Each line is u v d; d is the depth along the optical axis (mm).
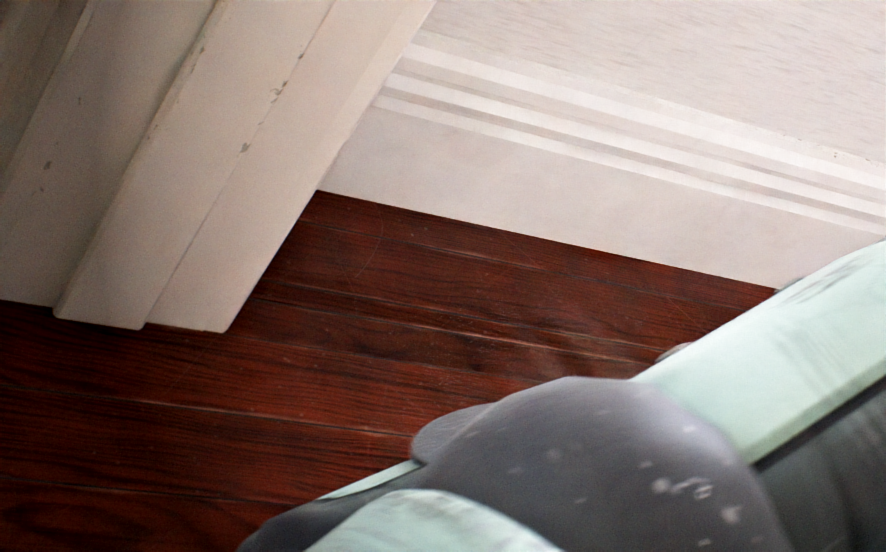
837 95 1435
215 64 938
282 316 1174
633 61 1327
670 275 1495
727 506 83
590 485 80
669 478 82
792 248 1543
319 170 1043
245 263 1085
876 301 96
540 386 89
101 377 1043
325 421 1128
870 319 95
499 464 82
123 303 1060
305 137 1018
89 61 924
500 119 1299
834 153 1483
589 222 1425
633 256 1479
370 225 1301
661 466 82
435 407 1200
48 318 1051
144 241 1025
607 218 1428
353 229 1285
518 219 1393
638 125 1359
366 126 1259
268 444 1084
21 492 951
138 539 975
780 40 1361
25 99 971
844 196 1521
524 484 81
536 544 77
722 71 1368
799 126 1450
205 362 1102
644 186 1412
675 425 85
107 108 953
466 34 1251
